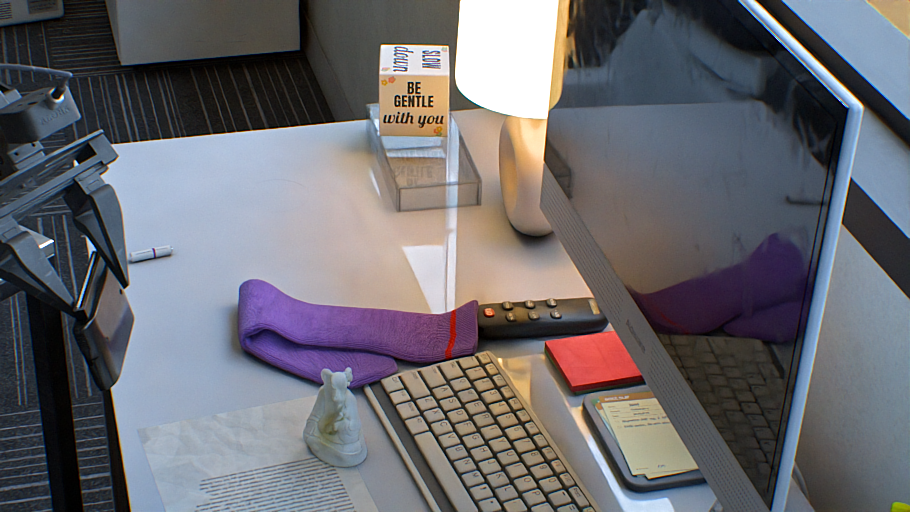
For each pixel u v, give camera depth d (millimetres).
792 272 1166
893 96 1476
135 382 1597
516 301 1729
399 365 1630
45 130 1251
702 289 1320
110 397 2114
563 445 1531
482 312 1674
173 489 1466
